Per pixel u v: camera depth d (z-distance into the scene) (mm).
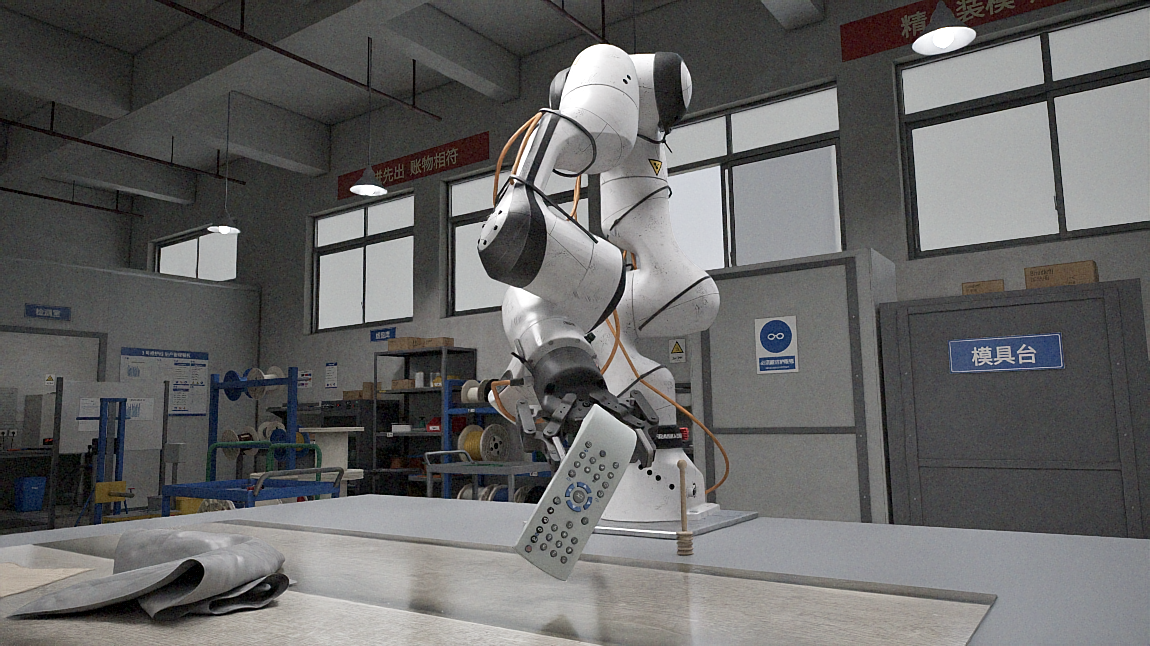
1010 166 5309
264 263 10010
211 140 8279
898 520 3242
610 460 727
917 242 5600
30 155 8830
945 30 4112
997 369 3079
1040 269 3153
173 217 11453
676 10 6770
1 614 662
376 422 8011
